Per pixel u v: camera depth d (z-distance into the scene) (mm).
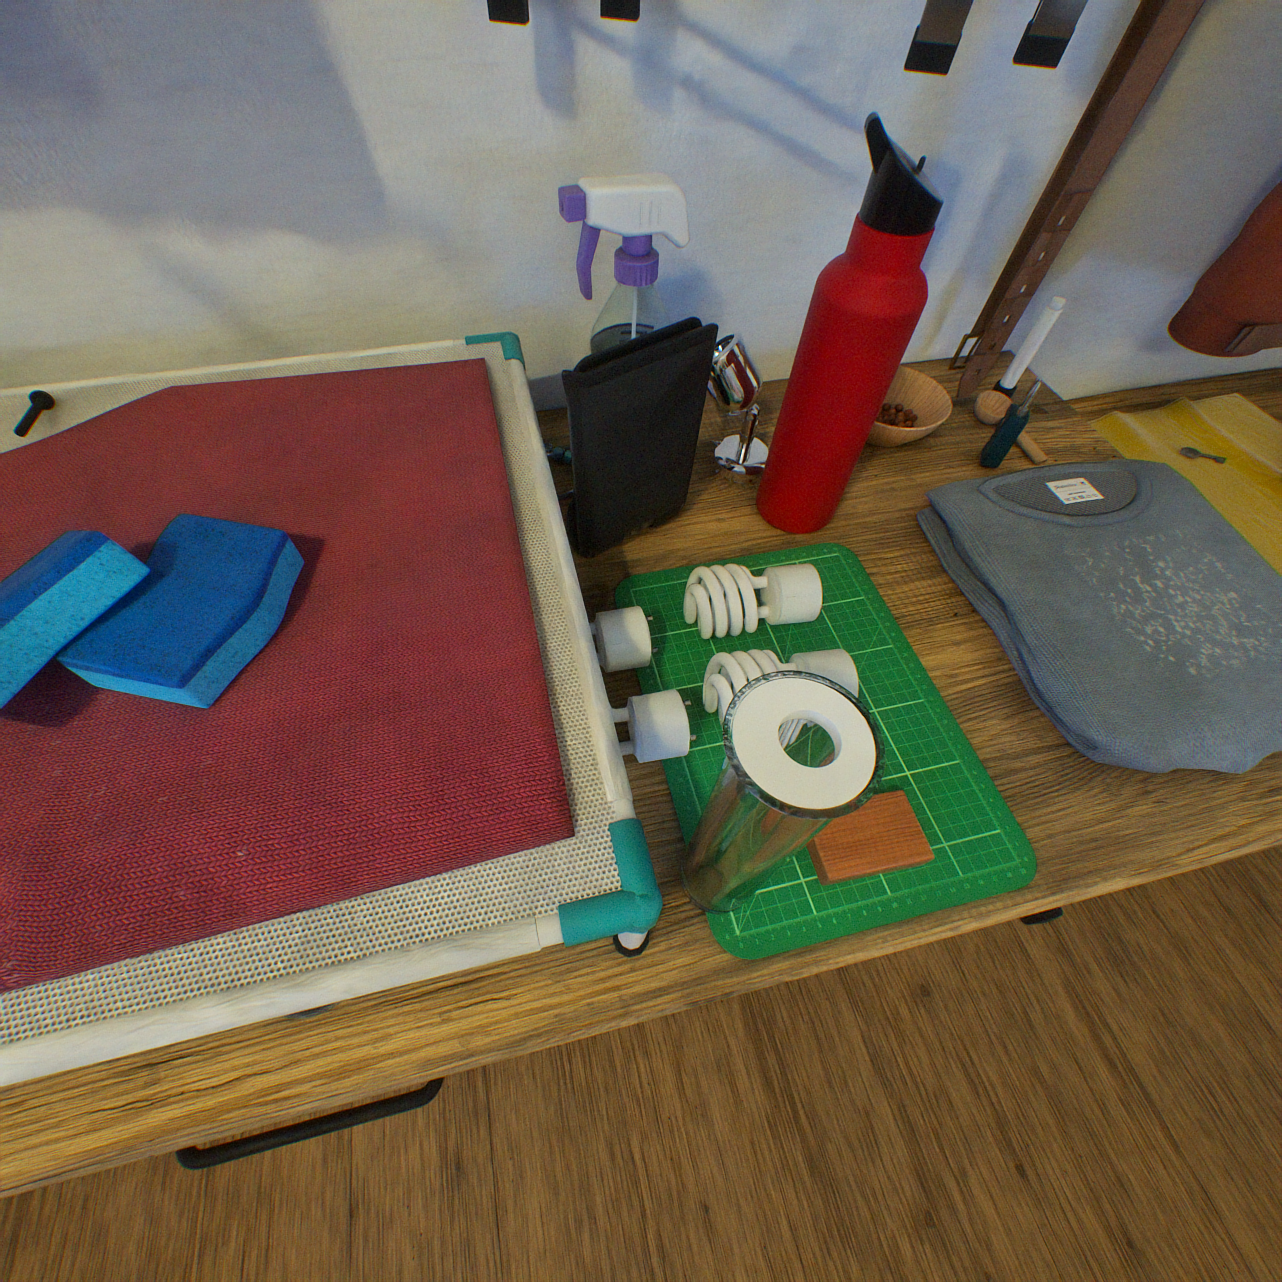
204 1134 294
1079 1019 1082
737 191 498
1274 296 488
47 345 476
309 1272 889
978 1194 948
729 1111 1002
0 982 224
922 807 386
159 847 249
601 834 261
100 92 371
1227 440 719
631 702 378
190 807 258
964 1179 958
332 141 414
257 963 232
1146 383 801
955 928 350
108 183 406
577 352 582
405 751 274
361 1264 895
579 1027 320
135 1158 291
